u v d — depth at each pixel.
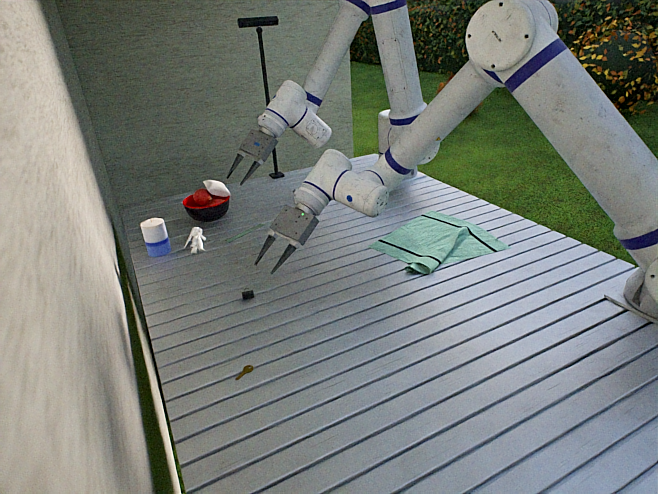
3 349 0.283
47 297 0.432
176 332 1.163
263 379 0.990
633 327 1.079
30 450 0.282
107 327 0.808
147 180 3.138
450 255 1.427
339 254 1.474
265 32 3.121
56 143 0.822
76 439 0.395
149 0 2.747
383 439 0.837
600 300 1.185
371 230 1.631
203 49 2.984
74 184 0.922
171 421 0.910
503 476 0.761
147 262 1.496
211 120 3.180
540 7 0.925
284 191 2.019
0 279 0.314
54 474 0.314
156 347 1.106
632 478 0.748
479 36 0.910
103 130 2.899
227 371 1.018
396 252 1.463
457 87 1.149
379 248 1.494
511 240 1.497
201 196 1.759
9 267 0.342
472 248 1.460
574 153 0.916
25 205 0.449
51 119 0.850
